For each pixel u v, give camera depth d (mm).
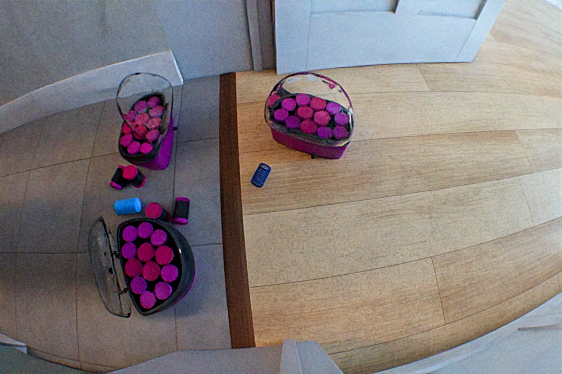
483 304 634
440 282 668
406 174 803
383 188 783
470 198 770
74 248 691
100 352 571
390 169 809
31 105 825
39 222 719
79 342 575
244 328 621
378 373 486
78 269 665
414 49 936
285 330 625
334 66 966
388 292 662
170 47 814
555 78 1075
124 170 729
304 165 812
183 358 482
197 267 686
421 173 805
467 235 721
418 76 981
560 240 699
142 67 843
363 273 684
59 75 776
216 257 699
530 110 944
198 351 576
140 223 644
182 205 717
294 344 515
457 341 597
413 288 664
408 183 790
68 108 911
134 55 806
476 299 642
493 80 1004
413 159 825
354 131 864
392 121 884
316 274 684
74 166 808
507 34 1197
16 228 703
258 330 624
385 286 668
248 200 766
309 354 445
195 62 894
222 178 789
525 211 749
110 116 895
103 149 836
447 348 591
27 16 512
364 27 819
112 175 795
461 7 772
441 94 946
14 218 718
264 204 761
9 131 889
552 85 1042
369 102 916
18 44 580
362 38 862
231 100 908
